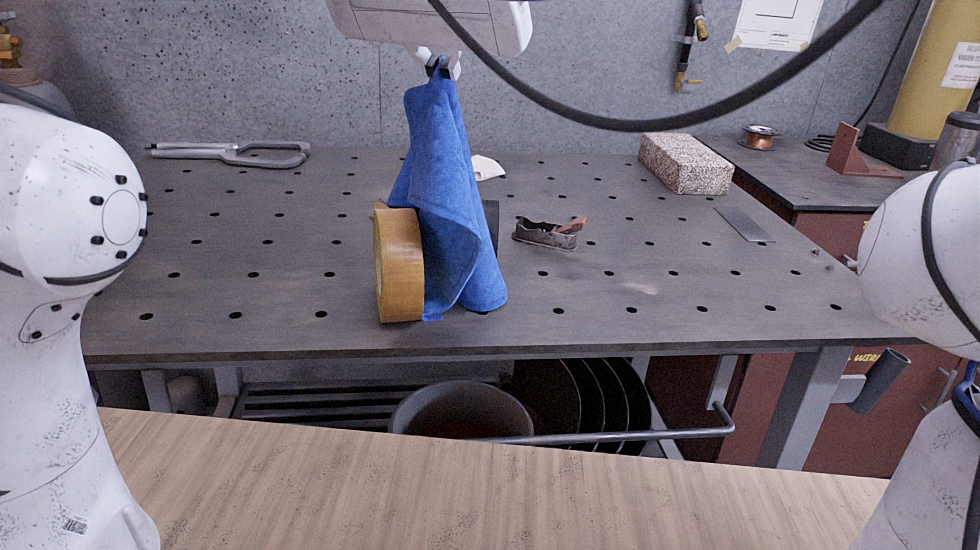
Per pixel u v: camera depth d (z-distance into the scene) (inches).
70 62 53.89
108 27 53.00
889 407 61.69
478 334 29.24
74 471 16.64
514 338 29.15
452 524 22.25
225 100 57.14
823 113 65.96
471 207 25.57
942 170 13.59
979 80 58.62
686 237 41.09
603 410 48.58
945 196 13.05
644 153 54.39
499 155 54.09
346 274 33.46
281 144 51.03
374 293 31.90
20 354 13.91
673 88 62.39
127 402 62.76
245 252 34.88
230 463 24.03
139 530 18.63
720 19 59.72
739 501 24.13
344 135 60.17
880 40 62.92
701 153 50.18
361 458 24.73
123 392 62.01
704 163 47.78
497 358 32.12
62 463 16.23
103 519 17.50
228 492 22.80
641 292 33.98
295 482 23.43
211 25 54.00
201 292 30.82
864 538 17.99
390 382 60.37
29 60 53.39
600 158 55.38
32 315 13.09
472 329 29.58
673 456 55.67
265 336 27.90
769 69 62.80
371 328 29.06
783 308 33.51
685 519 23.17
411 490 23.48
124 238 13.27
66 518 16.59
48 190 11.71
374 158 51.00
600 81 61.04
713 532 22.74
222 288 31.29
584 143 63.92
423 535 21.75
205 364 29.89
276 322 28.95
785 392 38.02
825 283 36.52
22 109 12.75
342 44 56.19
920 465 15.77
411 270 26.65
